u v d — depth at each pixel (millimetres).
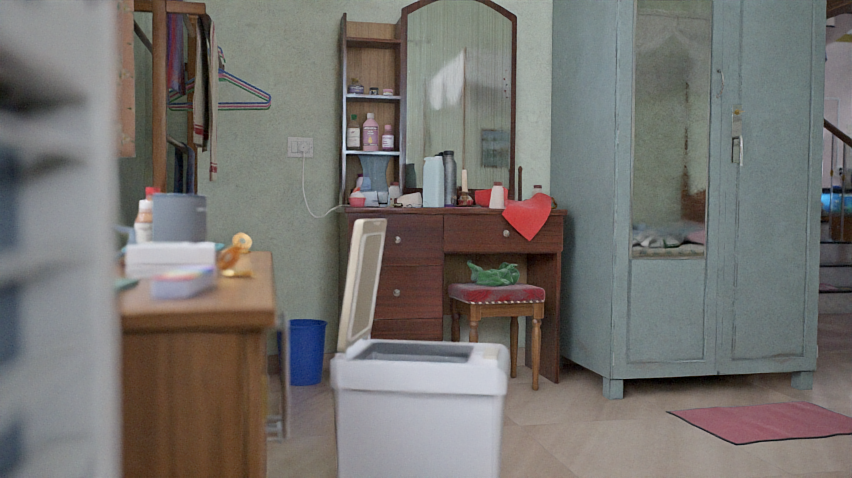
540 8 3482
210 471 835
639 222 2855
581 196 3148
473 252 3053
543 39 3491
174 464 827
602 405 2805
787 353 3023
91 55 406
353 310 1538
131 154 1965
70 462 386
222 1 3186
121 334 810
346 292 1515
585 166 3109
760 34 2940
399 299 2976
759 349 2995
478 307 2935
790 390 3063
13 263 305
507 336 3512
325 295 3327
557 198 3411
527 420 2595
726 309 2955
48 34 326
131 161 2831
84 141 428
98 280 434
